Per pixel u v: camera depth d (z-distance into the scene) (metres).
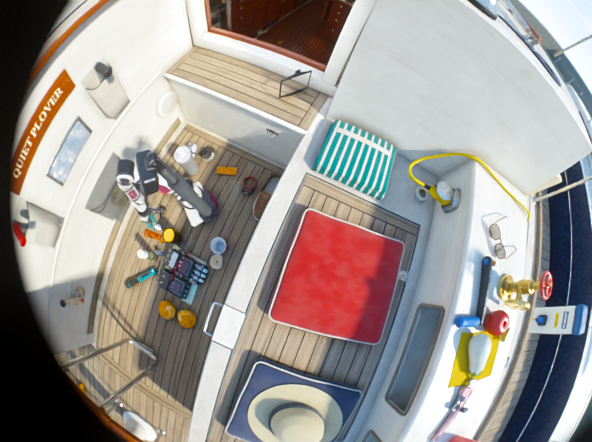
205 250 0.973
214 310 0.890
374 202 0.871
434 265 0.775
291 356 0.595
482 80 0.527
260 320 0.610
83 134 0.402
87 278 0.525
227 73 0.850
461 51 0.480
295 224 0.750
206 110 0.972
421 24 0.457
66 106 0.270
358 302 0.676
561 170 0.639
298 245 0.683
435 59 0.536
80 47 0.217
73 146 0.363
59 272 0.318
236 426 0.388
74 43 0.181
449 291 0.633
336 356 0.638
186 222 0.978
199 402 0.413
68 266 0.387
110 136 0.573
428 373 0.501
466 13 0.379
